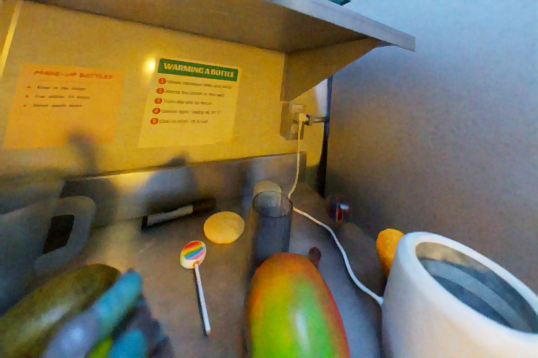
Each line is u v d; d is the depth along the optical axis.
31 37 0.309
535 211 0.239
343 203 0.367
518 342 0.126
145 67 0.384
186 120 0.416
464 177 0.299
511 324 0.166
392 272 0.196
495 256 0.261
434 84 0.352
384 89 0.434
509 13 0.283
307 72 0.465
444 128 0.330
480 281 0.189
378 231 0.400
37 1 0.312
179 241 0.306
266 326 0.163
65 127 0.323
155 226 0.331
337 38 0.353
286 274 0.193
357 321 0.223
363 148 0.458
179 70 0.414
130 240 0.299
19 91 0.299
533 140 0.248
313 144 0.591
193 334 0.198
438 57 0.353
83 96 0.336
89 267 0.194
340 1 0.361
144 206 0.353
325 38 0.361
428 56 0.367
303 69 0.481
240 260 0.284
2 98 0.291
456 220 0.300
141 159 0.373
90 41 0.345
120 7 0.300
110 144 0.351
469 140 0.301
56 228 0.296
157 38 0.397
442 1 0.361
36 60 0.311
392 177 0.392
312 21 0.276
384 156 0.412
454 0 0.345
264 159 0.480
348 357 0.155
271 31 0.350
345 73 0.541
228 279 0.256
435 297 0.153
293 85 0.511
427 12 0.380
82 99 0.335
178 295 0.231
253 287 0.195
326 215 0.406
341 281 0.268
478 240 0.277
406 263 0.182
